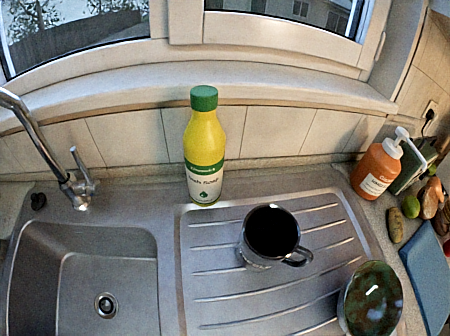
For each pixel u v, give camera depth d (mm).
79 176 356
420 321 135
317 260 284
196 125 225
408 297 190
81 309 279
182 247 295
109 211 318
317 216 351
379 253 275
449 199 257
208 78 265
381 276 214
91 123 278
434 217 300
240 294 243
